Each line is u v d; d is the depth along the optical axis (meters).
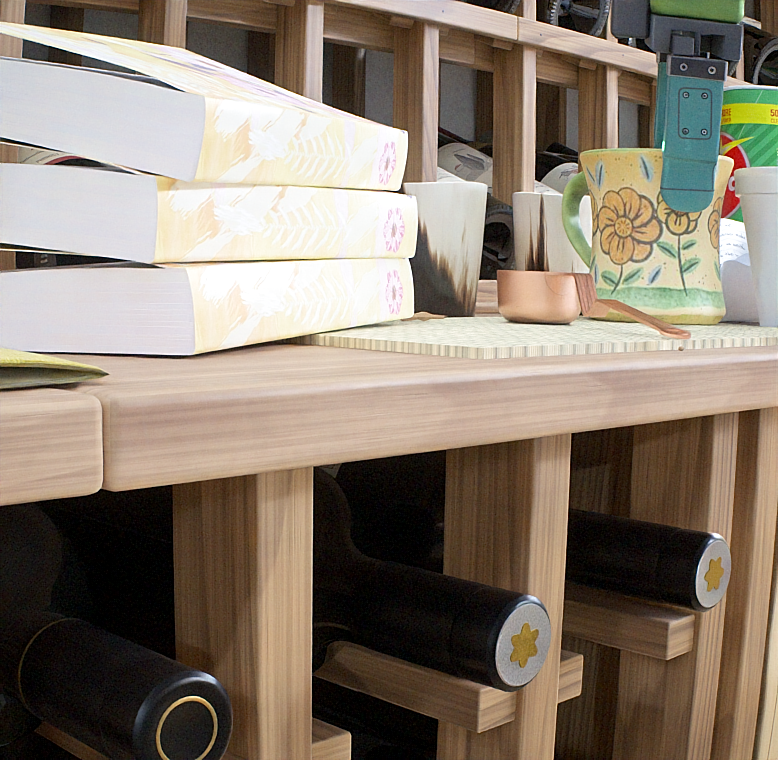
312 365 0.395
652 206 0.663
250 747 0.386
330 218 0.504
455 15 0.823
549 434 0.425
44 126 0.418
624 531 0.512
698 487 0.556
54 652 0.341
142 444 0.310
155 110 0.402
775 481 0.595
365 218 0.530
